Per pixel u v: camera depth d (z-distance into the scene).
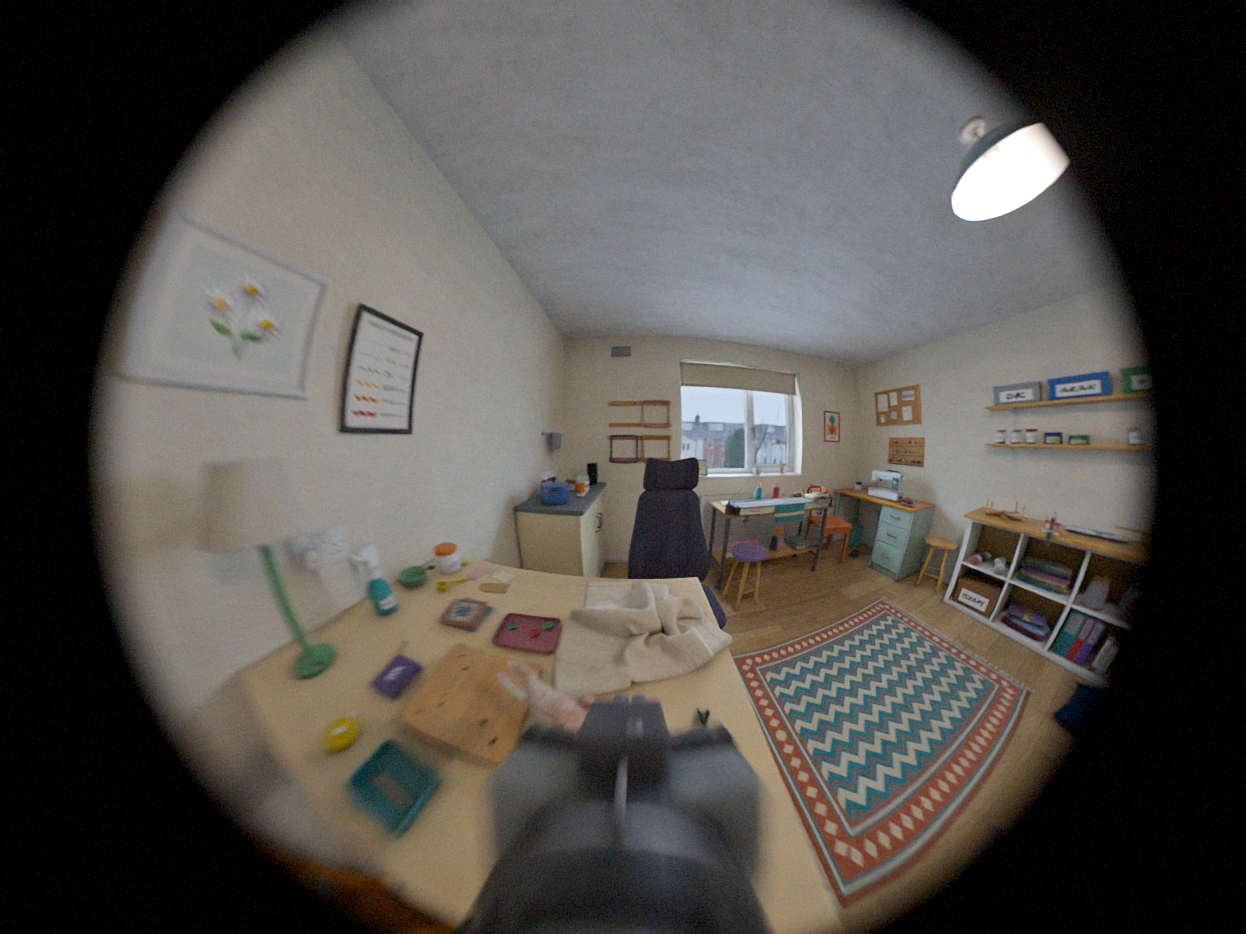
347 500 0.328
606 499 2.322
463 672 0.233
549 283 1.251
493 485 1.103
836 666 0.644
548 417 1.910
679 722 0.197
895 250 0.413
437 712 0.146
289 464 0.181
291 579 0.149
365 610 0.282
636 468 2.283
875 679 0.450
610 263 1.096
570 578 0.642
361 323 0.307
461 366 0.799
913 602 0.755
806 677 0.664
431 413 0.660
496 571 0.629
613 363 2.226
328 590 0.227
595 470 2.020
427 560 0.600
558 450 2.193
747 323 1.693
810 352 1.975
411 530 0.550
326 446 0.273
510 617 0.427
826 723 0.383
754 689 0.706
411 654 0.237
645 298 1.496
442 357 0.676
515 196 0.533
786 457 2.355
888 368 1.479
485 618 0.408
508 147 0.308
